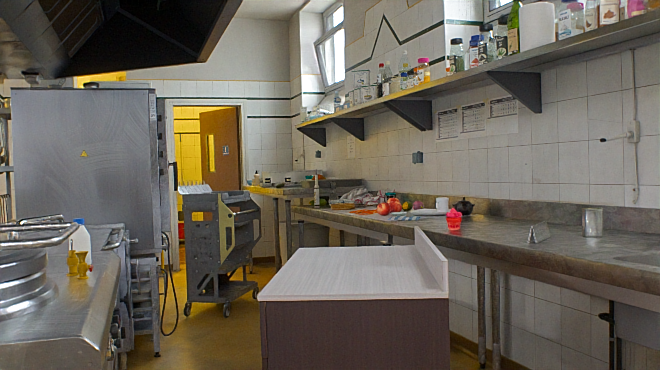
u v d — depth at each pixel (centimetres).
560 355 279.3
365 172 512.8
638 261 174.9
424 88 331.7
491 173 329.6
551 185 281.4
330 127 599.8
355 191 481.7
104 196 357.8
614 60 240.0
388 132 462.6
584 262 164.9
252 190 613.2
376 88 428.1
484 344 329.8
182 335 420.8
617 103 239.7
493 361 317.6
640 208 225.8
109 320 135.9
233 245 470.3
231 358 365.1
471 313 355.5
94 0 358.3
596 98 250.8
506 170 315.9
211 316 475.2
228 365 351.8
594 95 251.9
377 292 147.7
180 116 971.3
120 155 360.4
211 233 473.3
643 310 157.7
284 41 745.5
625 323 164.1
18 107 341.2
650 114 223.9
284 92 746.0
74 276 167.9
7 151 555.2
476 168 344.2
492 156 328.0
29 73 386.7
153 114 366.1
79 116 352.3
